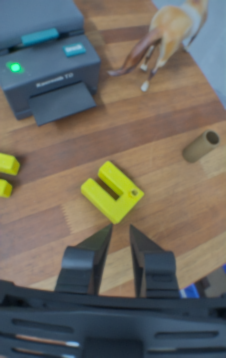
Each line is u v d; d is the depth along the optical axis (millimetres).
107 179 278
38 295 107
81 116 316
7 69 231
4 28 216
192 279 282
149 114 336
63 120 310
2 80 227
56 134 303
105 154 307
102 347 88
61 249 265
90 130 313
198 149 285
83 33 264
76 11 239
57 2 239
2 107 300
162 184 310
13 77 230
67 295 109
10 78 229
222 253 298
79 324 89
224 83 885
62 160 295
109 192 294
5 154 283
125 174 304
